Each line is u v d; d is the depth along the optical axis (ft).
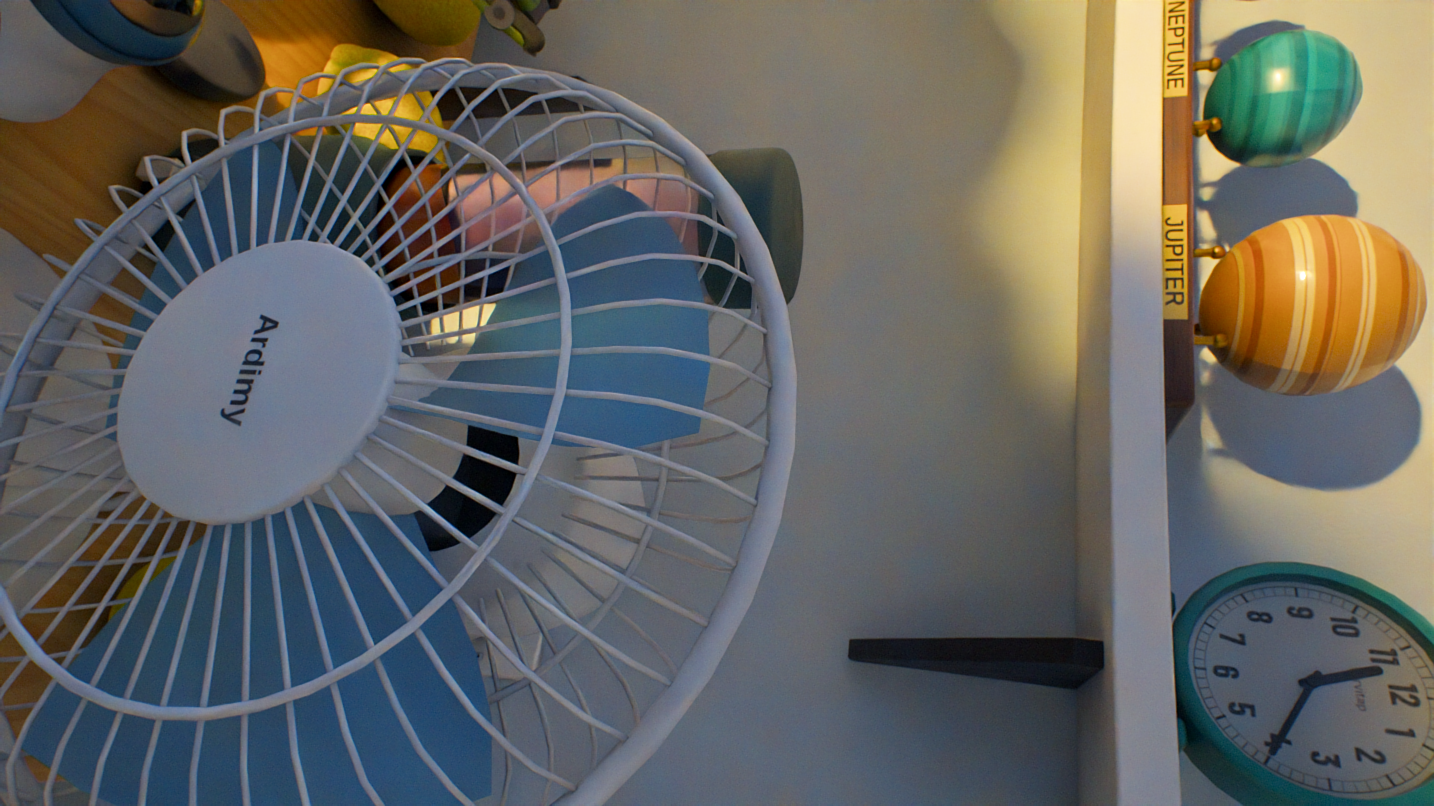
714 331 2.203
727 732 1.870
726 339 2.187
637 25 2.609
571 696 1.980
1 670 1.484
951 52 2.303
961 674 1.778
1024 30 2.269
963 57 2.289
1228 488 1.790
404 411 0.857
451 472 0.928
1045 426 1.919
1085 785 1.547
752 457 2.064
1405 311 1.451
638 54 2.572
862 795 1.766
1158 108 1.492
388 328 0.767
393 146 2.009
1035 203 2.102
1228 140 1.702
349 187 0.852
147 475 0.775
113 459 1.086
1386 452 1.747
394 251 0.807
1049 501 1.864
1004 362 1.989
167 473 0.770
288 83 1.982
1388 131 1.955
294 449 0.745
